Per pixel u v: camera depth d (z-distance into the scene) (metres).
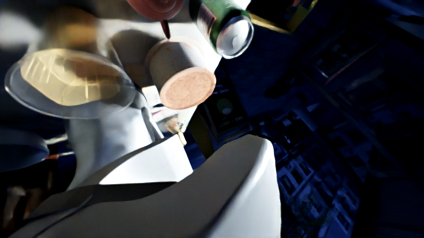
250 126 1.332
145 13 0.164
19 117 0.247
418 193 1.980
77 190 0.063
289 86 2.887
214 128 1.185
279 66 2.155
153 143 0.112
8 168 0.267
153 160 0.099
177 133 0.509
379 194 2.246
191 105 0.298
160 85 0.217
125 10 0.192
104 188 0.063
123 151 0.210
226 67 1.560
